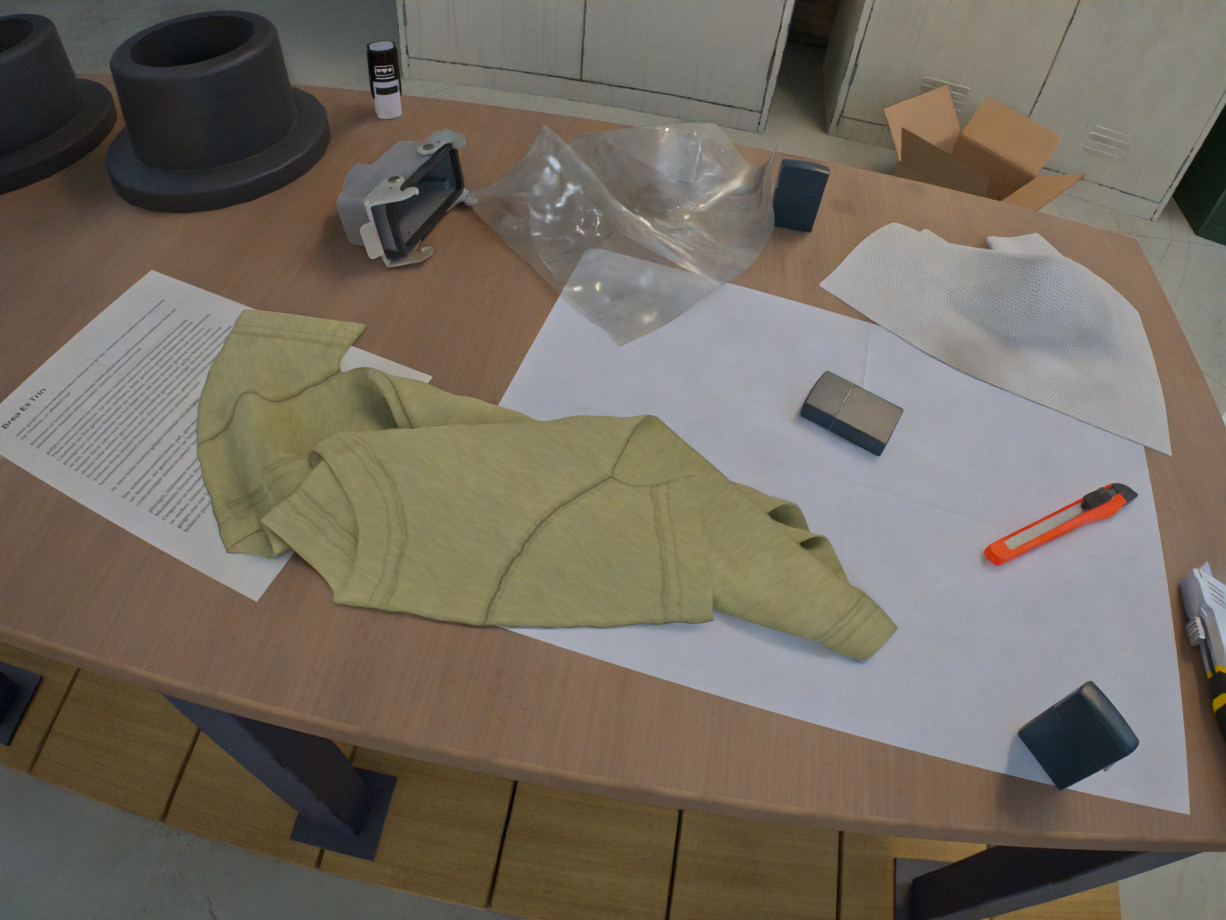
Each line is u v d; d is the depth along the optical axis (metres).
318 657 0.338
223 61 0.492
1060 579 0.405
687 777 0.322
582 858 0.732
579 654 0.354
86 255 0.497
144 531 0.367
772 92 1.807
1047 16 1.577
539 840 0.739
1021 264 0.518
